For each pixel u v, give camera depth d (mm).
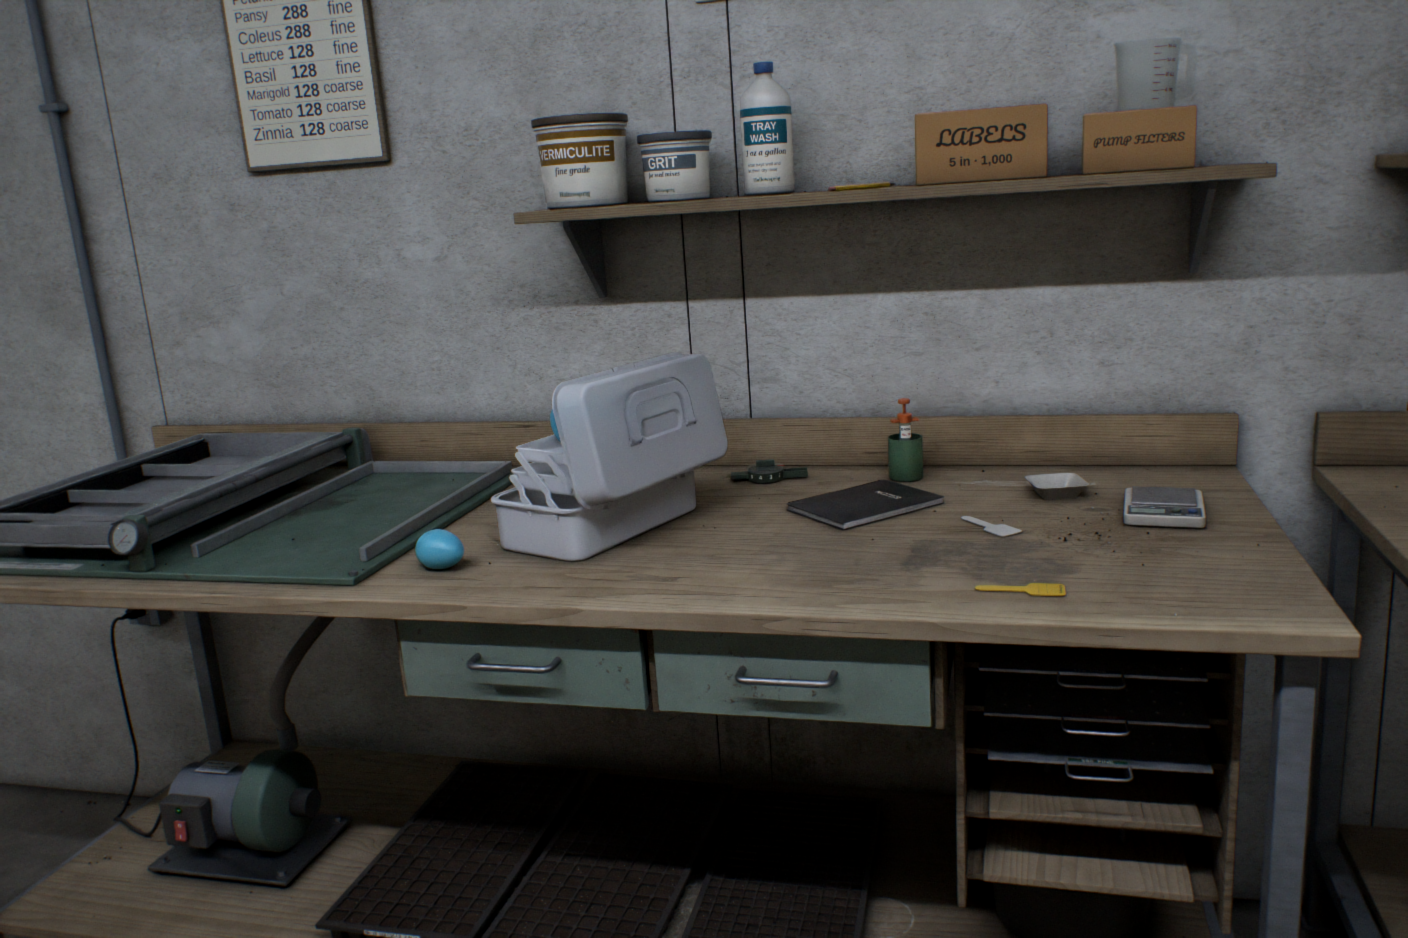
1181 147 1669
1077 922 1689
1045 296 1946
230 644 2601
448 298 2237
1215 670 1455
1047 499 1791
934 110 1915
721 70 1989
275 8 2157
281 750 2129
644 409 1657
